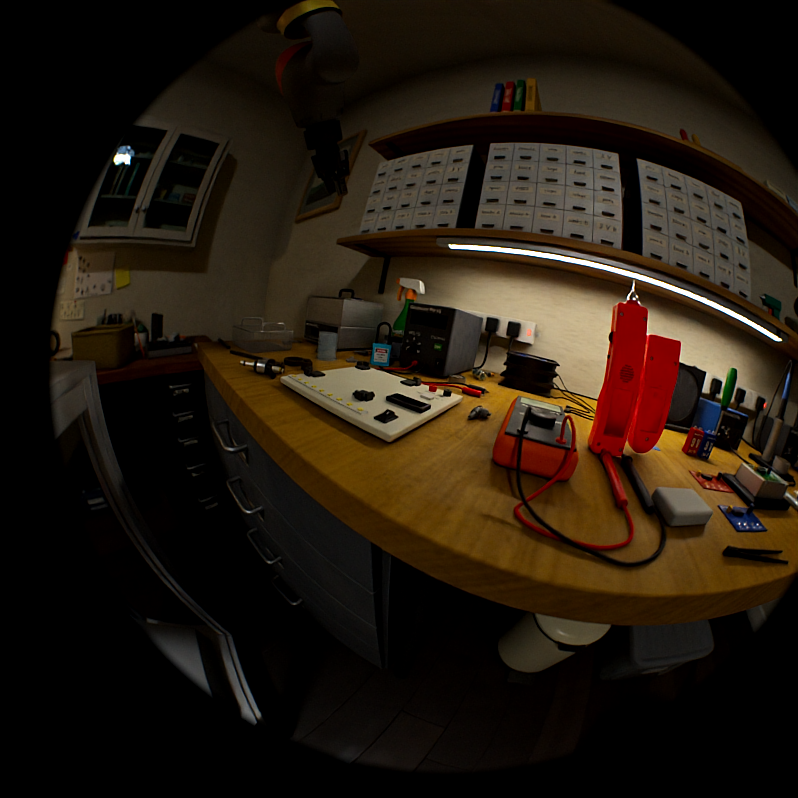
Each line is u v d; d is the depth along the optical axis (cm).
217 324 96.8
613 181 34.6
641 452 24.0
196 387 56.1
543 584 8.8
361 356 56.9
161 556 11.7
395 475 16.6
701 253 28.5
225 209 75.9
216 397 32.1
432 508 13.9
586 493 17.0
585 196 38.3
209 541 48.8
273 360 34.0
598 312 56.2
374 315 66.3
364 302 62.5
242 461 28.1
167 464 42.7
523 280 63.6
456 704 22.1
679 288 33.1
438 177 51.4
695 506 11.2
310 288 101.8
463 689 28.0
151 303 53.0
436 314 48.1
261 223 101.9
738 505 10.8
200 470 57.4
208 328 91.6
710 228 25.7
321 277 97.7
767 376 29.8
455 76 58.0
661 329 48.7
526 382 51.2
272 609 39.0
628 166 42.5
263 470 23.4
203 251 74.3
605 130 33.0
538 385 50.0
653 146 29.1
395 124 74.0
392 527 12.3
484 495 16.0
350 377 34.1
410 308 50.5
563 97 44.3
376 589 18.3
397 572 19.6
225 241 84.9
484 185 47.1
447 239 52.7
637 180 32.7
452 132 51.6
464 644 46.2
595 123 32.2
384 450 19.6
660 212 31.4
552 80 43.0
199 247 71.0
